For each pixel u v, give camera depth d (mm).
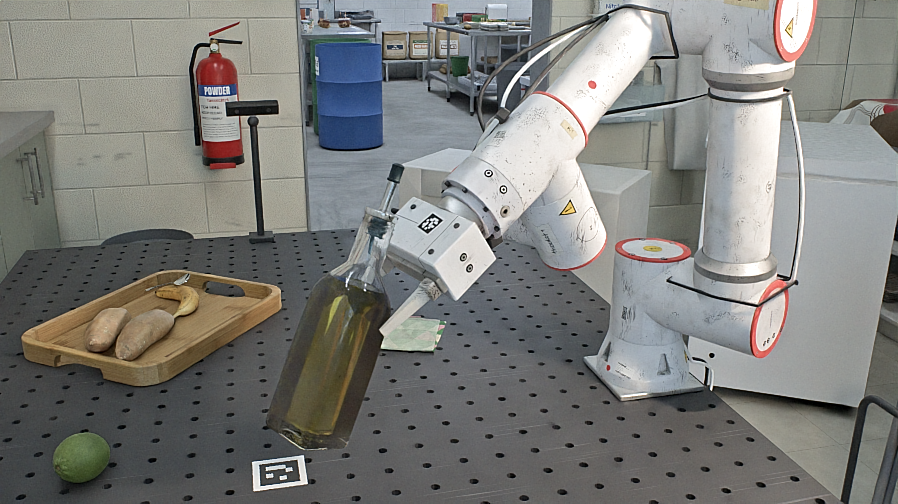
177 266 1828
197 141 2910
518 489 1023
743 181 1059
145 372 1272
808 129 2892
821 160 2389
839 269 2466
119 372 1281
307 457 1090
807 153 2467
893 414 1643
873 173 2352
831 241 2449
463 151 2907
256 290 1623
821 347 2553
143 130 2968
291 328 1501
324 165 6245
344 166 6214
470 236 736
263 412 1215
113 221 3043
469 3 12185
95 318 1396
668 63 3346
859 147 2569
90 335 1331
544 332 1490
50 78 2841
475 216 766
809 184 2422
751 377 2658
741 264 1102
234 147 2911
